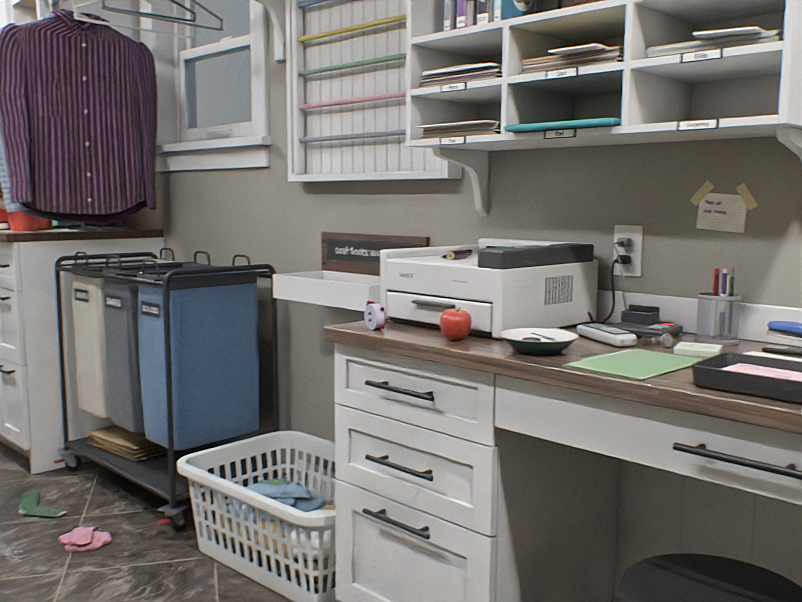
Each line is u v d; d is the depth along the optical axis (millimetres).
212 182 2993
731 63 1414
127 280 2527
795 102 1307
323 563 2052
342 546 1839
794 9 1265
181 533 2476
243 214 2868
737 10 1512
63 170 2822
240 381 2641
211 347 2545
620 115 1778
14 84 2697
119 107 2945
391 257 1816
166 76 3248
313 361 2657
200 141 2944
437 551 1632
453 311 1584
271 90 2685
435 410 1599
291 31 2498
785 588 1220
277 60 2620
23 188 2723
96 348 2826
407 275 1762
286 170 2666
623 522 1860
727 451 1173
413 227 2274
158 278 2459
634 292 1802
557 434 1385
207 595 2090
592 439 1336
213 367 2560
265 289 2814
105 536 2403
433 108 1932
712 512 1704
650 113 1543
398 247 2298
